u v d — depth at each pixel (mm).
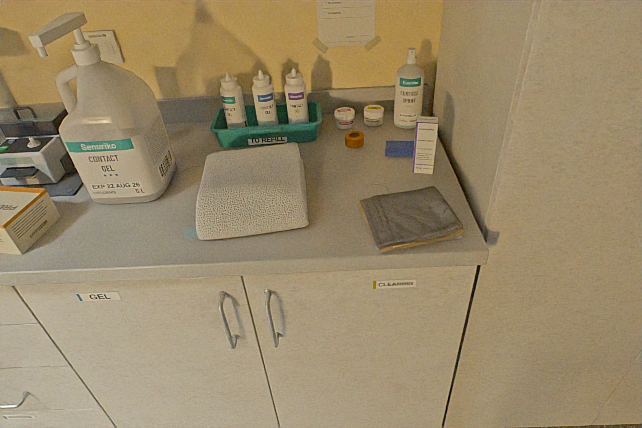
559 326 1015
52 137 1037
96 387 1097
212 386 1096
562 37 612
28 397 1125
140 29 1131
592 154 729
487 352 1077
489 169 807
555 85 655
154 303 899
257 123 1215
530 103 673
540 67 638
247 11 1105
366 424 1220
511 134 706
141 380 1078
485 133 819
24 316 924
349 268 803
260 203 840
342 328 953
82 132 845
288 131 1103
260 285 867
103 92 822
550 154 729
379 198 904
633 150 725
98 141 857
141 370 1051
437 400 1141
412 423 1217
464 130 951
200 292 879
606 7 588
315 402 1145
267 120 1122
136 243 853
